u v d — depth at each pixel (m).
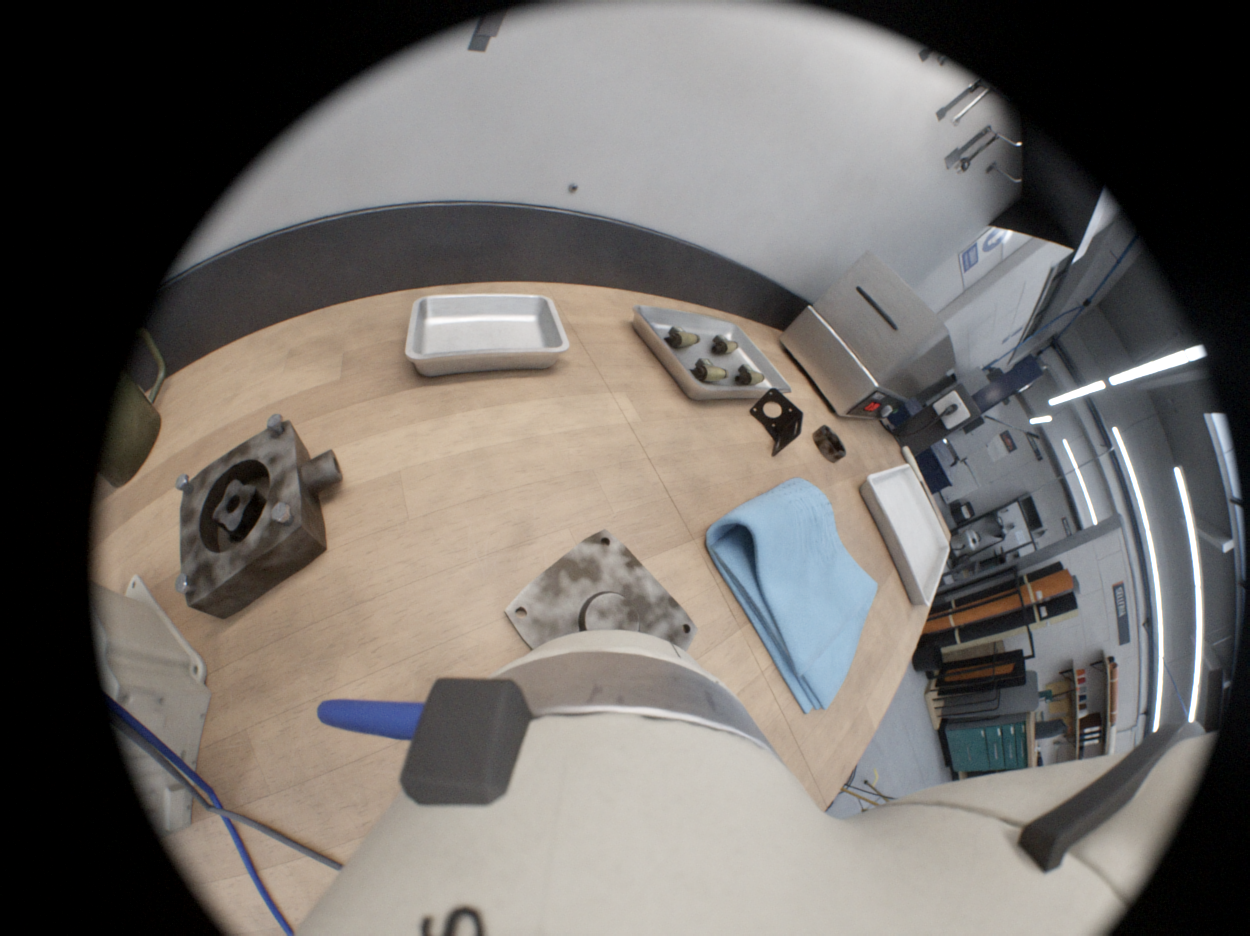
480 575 0.170
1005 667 1.645
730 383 0.369
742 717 0.050
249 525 0.083
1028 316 1.015
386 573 0.142
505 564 0.180
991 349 1.540
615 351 0.296
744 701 0.223
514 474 0.201
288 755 0.077
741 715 0.051
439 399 0.189
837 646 0.268
